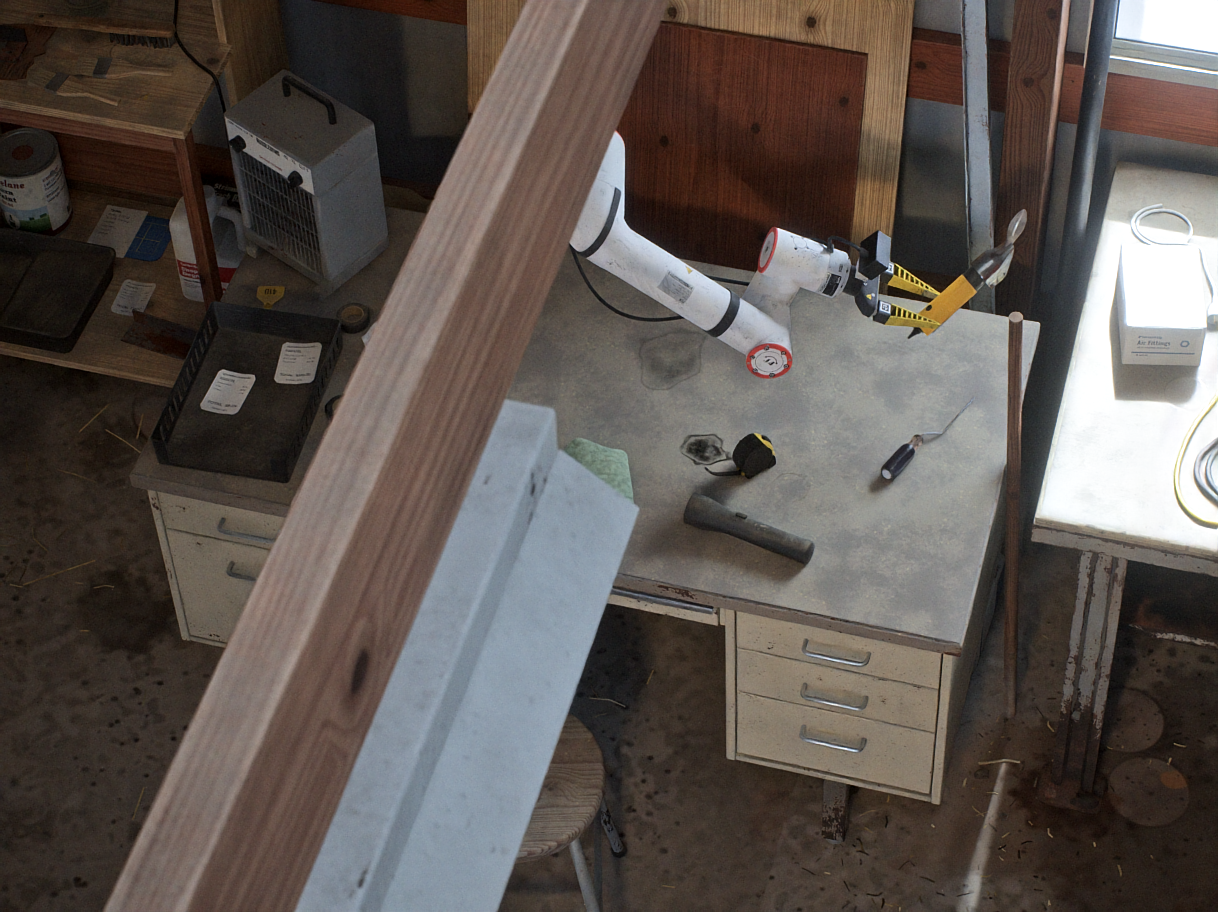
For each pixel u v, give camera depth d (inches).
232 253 228.55
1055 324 203.91
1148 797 201.81
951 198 215.91
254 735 51.06
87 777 206.82
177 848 49.45
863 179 210.39
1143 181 202.99
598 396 192.68
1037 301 217.06
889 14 202.24
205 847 49.44
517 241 62.67
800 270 181.59
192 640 203.46
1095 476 183.94
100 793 205.78
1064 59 200.38
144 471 189.65
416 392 56.89
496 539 61.39
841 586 180.40
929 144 212.63
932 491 185.58
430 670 59.00
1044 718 206.94
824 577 180.96
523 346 64.88
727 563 182.09
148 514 224.15
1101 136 207.20
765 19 205.40
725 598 180.35
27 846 202.85
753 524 182.03
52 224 237.32
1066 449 185.65
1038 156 201.16
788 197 212.10
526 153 62.09
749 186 212.58
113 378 234.61
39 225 236.73
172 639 215.34
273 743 51.73
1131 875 197.39
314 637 53.05
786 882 198.17
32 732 209.83
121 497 225.50
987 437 188.65
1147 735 205.52
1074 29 200.87
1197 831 199.67
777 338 181.09
